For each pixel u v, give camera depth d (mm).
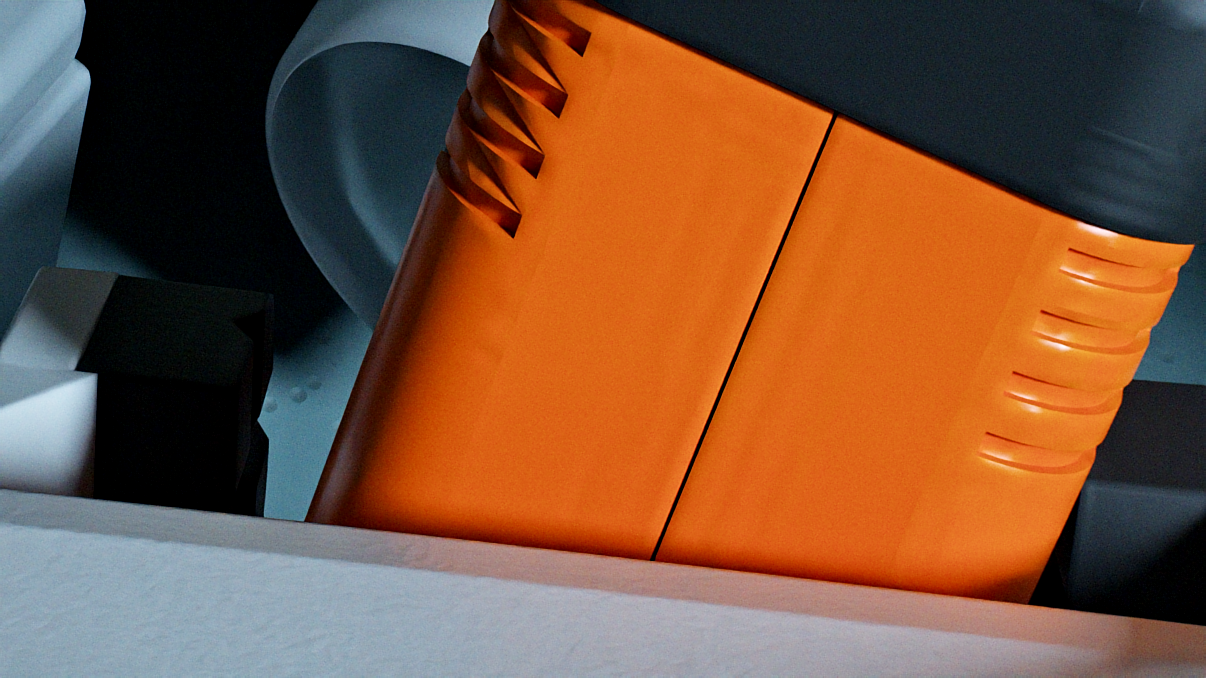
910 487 137
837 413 138
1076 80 130
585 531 142
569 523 143
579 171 138
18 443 164
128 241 409
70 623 124
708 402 139
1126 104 130
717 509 140
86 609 125
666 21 135
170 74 425
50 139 345
